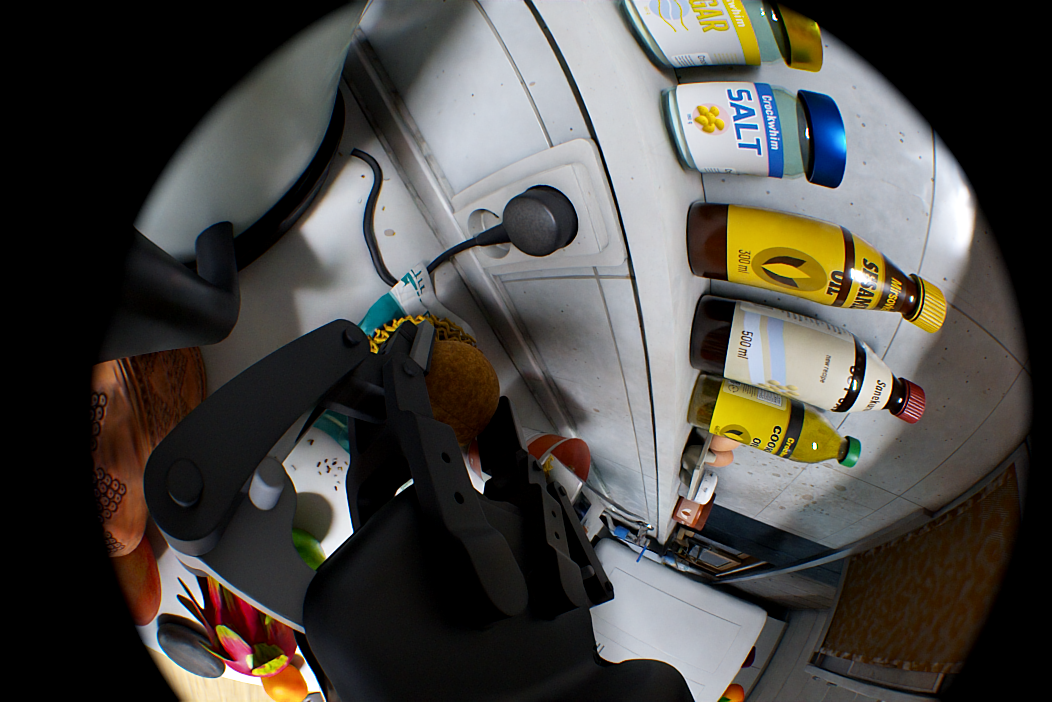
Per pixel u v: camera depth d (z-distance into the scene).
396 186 0.125
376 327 0.145
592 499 0.605
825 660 0.220
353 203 0.108
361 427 0.060
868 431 0.180
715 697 0.357
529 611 0.051
